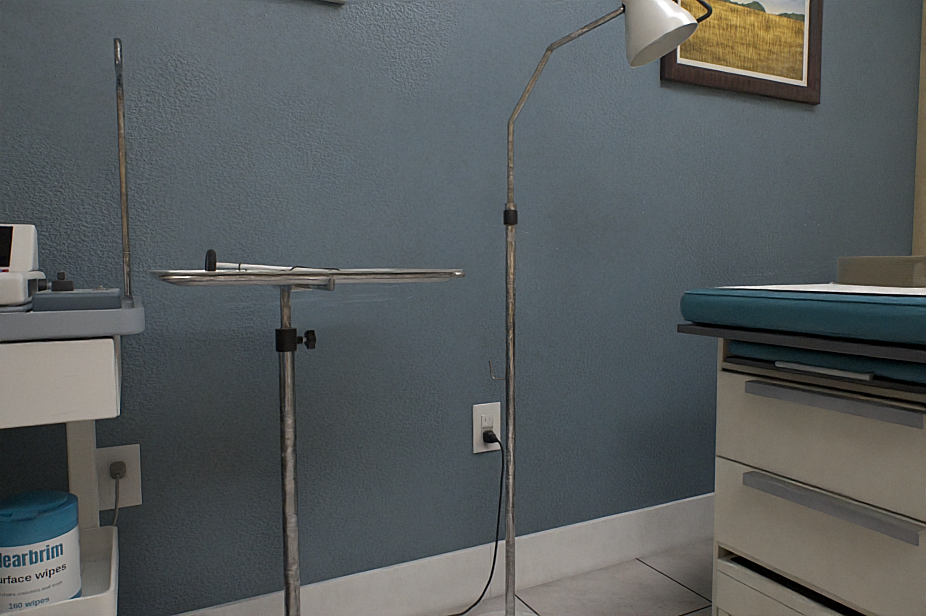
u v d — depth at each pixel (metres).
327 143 1.461
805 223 2.221
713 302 1.368
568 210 1.771
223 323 1.383
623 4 1.318
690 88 1.947
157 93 1.301
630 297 1.889
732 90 2.013
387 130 1.524
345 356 1.510
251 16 1.372
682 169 1.951
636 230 1.884
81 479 1.118
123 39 1.268
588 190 1.798
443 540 1.656
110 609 0.912
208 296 1.367
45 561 0.911
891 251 2.456
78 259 1.256
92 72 1.248
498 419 1.703
